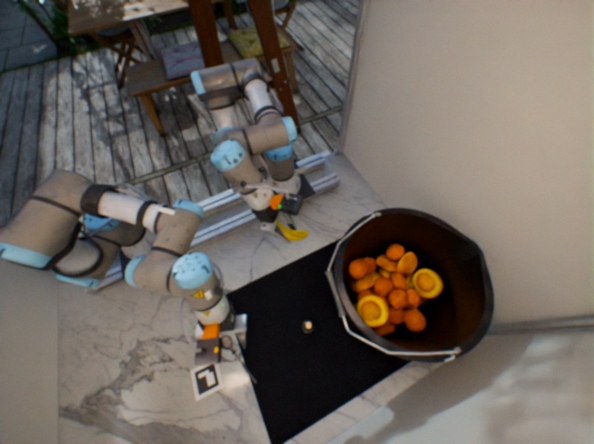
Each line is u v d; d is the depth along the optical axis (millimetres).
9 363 577
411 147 663
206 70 580
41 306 711
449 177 590
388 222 620
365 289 643
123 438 603
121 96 2608
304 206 919
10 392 554
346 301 493
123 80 2646
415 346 503
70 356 694
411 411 508
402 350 448
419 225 607
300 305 743
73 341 713
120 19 1874
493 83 421
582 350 389
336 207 913
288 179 821
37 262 394
